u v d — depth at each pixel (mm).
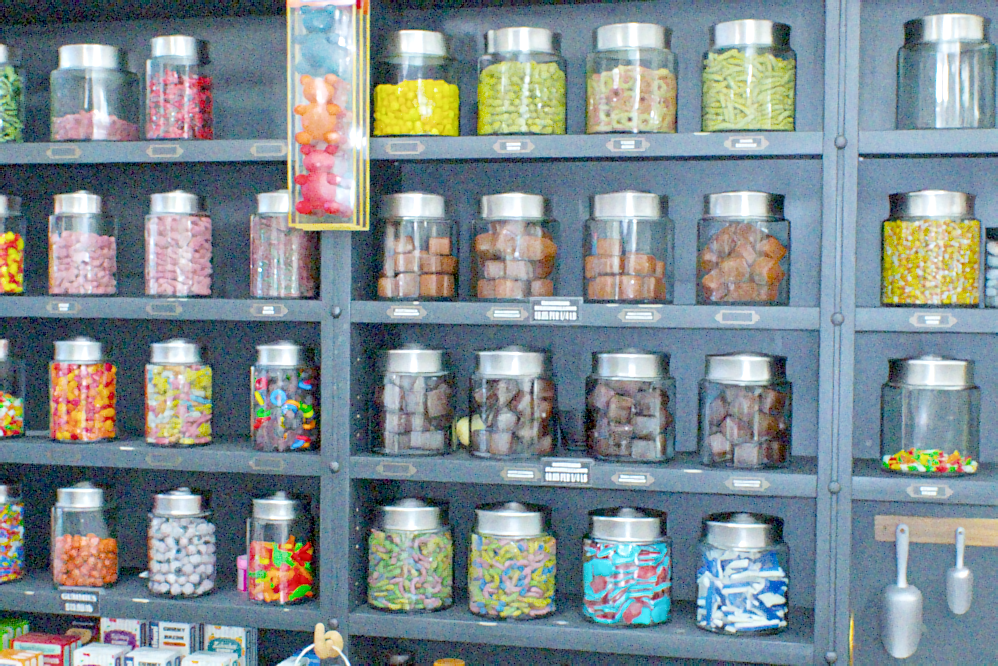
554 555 2786
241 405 3139
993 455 2774
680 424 2914
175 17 3129
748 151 2561
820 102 2831
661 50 2749
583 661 2976
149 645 3033
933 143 2486
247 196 3121
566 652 2984
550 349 2973
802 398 2856
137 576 3096
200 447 2885
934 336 2793
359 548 2818
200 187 3146
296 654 2920
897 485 2517
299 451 2833
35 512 3265
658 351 2920
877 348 2819
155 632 2981
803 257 2847
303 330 3100
